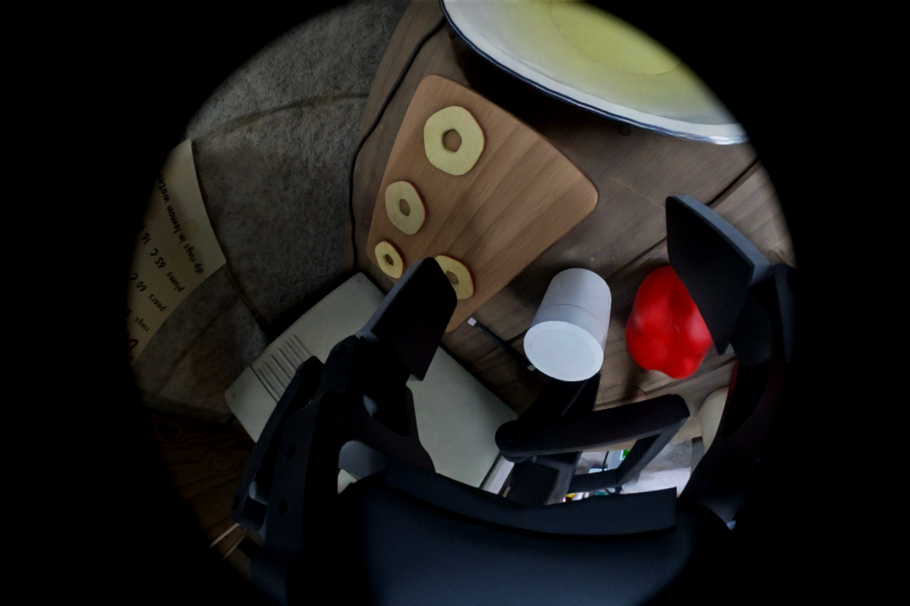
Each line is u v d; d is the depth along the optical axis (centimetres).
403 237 25.2
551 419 16.9
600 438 13.8
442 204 19.6
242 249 18.7
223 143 7.3
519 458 16.7
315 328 29.1
